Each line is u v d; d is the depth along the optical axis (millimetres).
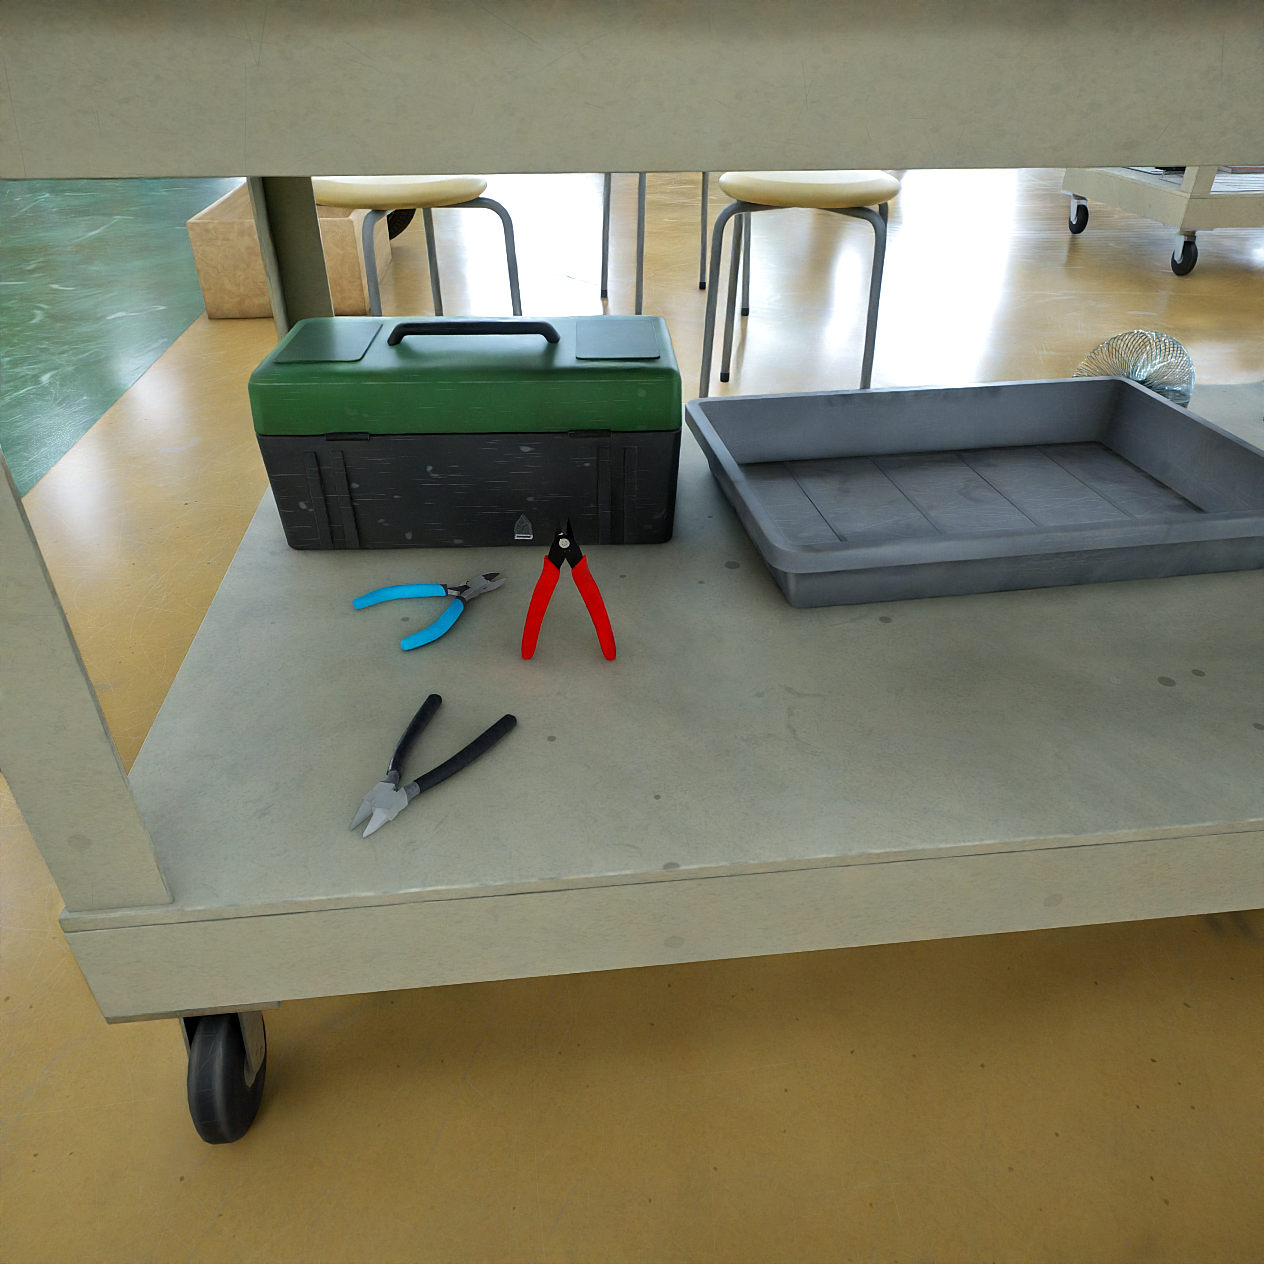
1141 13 367
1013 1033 767
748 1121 705
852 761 687
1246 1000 794
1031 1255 630
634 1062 745
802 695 753
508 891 595
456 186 1605
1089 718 730
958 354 2277
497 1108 713
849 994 797
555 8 345
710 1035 764
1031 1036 765
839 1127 702
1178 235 2930
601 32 350
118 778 519
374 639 817
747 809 646
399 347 918
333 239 2428
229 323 2469
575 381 862
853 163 385
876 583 850
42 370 2141
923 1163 680
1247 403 1318
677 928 633
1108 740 708
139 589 1343
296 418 867
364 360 884
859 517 1010
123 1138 693
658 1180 670
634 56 356
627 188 4343
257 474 1675
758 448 1127
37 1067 739
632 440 893
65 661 475
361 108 355
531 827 630
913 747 701
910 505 1035
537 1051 752
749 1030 768
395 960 619
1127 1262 627
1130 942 843
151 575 1377
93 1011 780
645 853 611
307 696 749
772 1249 633
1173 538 849
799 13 354
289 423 869
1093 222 3701
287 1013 779
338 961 613
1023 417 1169
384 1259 627
